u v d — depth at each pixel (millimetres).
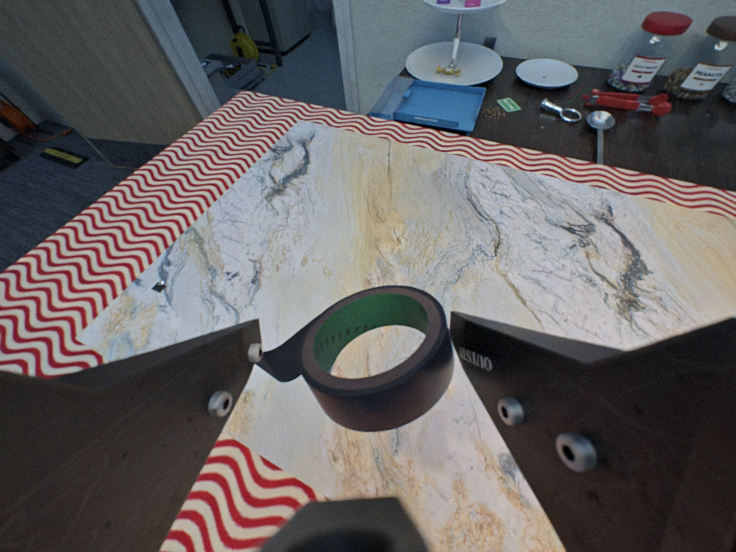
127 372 53
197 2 2239
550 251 380
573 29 701
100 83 1398
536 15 708
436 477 257
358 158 507
